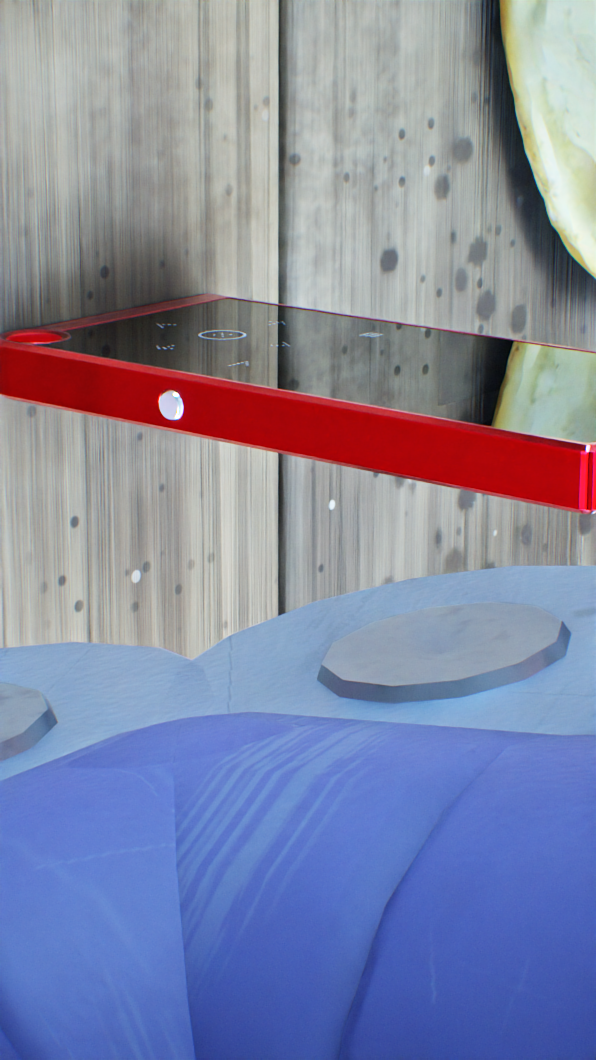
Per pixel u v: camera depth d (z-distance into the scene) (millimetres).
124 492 330
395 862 63
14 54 300
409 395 271
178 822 66
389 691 73
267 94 338
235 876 64
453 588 84
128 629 335
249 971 62
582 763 64
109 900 64
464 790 64
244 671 79
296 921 62
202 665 80
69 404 295
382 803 64
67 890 64
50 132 307
